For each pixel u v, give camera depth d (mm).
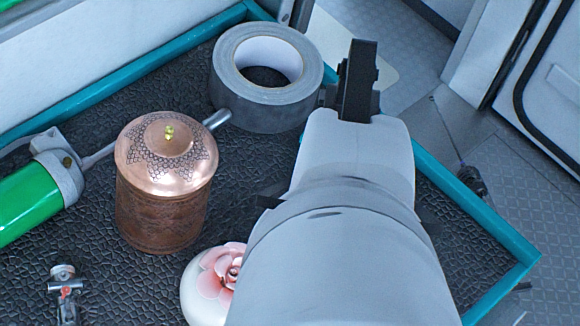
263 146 951
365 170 331
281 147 952
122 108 965
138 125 790
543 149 2249
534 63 2122
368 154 337
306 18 1088
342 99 432
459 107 2329
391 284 223
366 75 391
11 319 802
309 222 280
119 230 865
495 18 2123
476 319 849
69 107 940
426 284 237
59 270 811
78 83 952
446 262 881
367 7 2536
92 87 959
